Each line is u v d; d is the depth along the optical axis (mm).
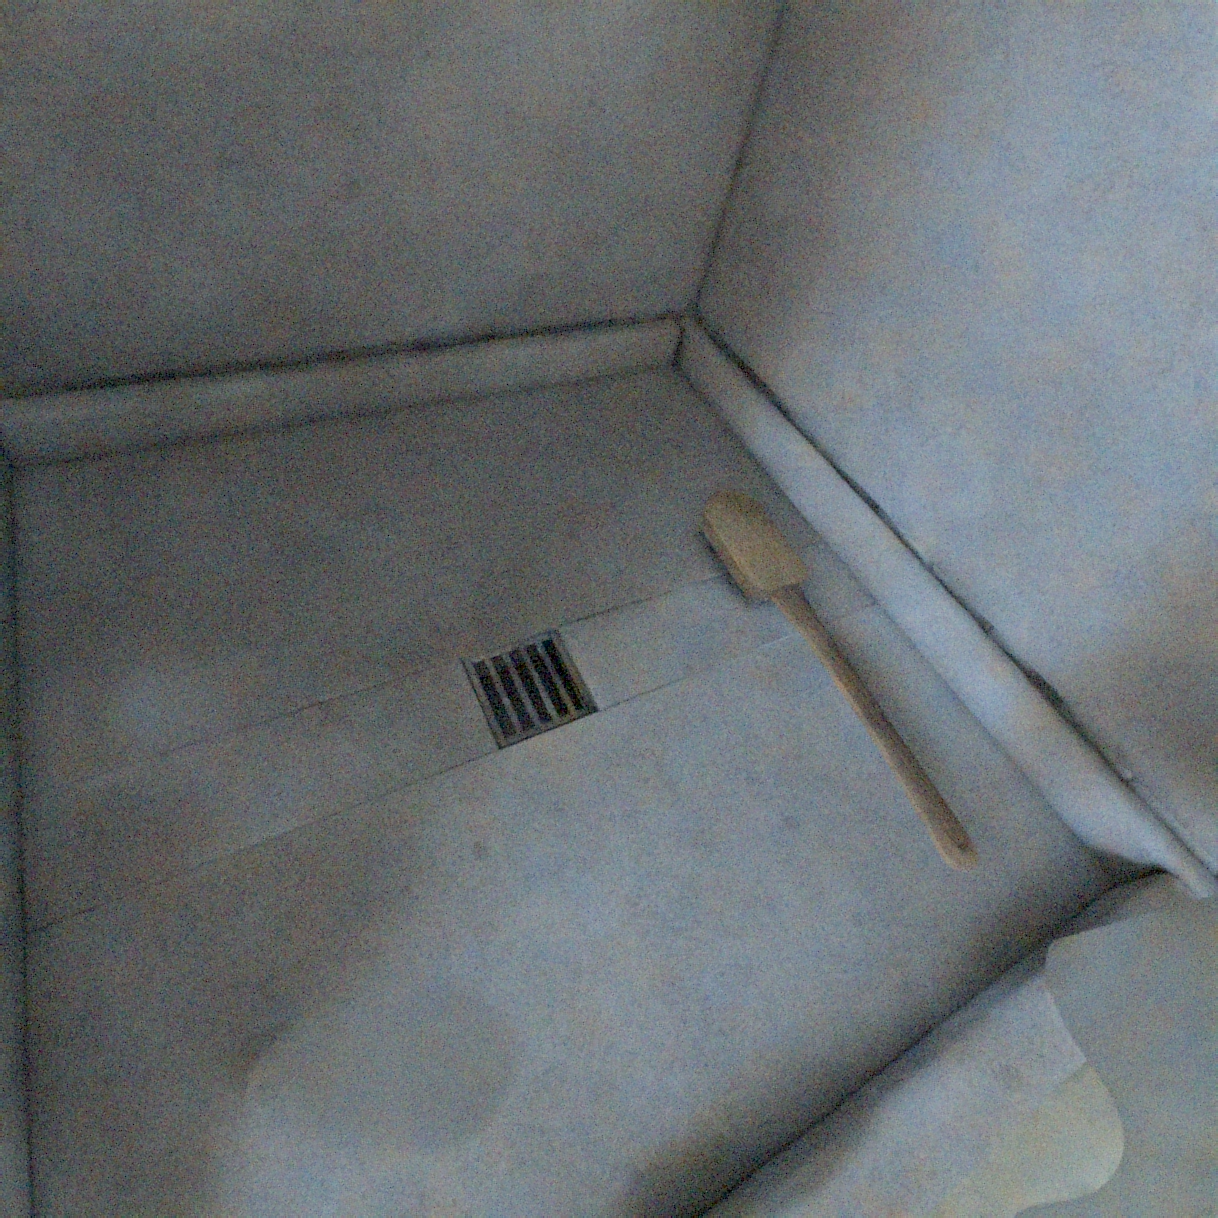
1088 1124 479
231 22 478
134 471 629
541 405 798
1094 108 456
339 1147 368
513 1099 394
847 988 464
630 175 706
